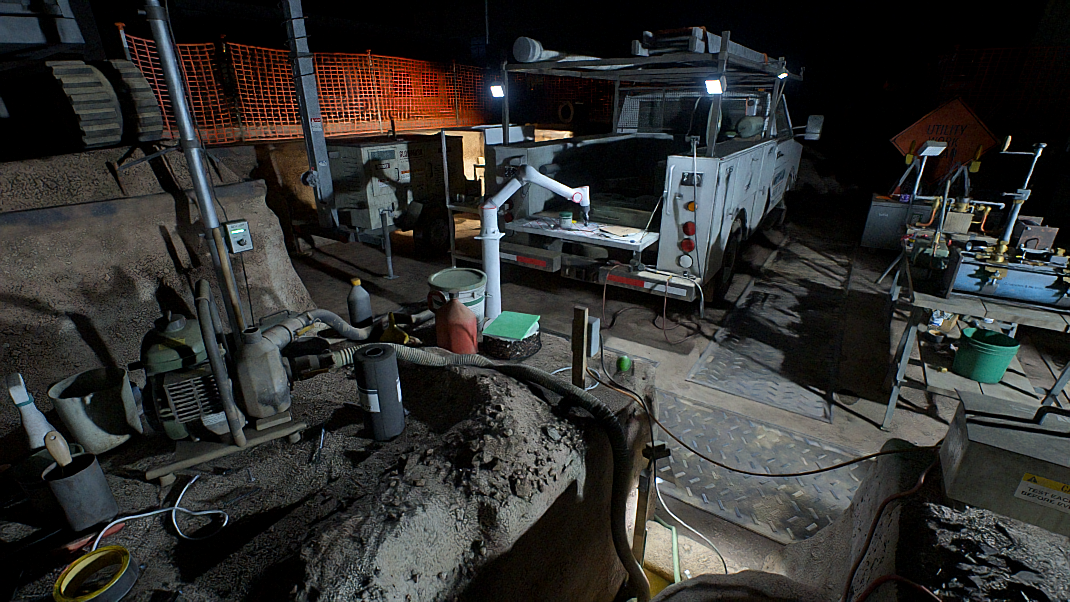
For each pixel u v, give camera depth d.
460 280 2.077
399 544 0.987
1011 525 1.152
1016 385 2.638
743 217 4.918
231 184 3.057
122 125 2.749
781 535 2.135
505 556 1.104
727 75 5.211
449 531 1.071
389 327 1.834
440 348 1.771
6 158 2.599
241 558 0.977
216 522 1.062
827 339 3.893
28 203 2.352
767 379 3.336
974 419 1.084
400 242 6.686
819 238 6.769
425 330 2.158
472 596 1.061
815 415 2.951
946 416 2.943
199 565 0.963
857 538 1.358
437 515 1.064
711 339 3.897
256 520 1.067
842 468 2.523
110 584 0.873
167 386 1.094
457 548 1.080
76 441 1.243
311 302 3.707
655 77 5.638
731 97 5.382
